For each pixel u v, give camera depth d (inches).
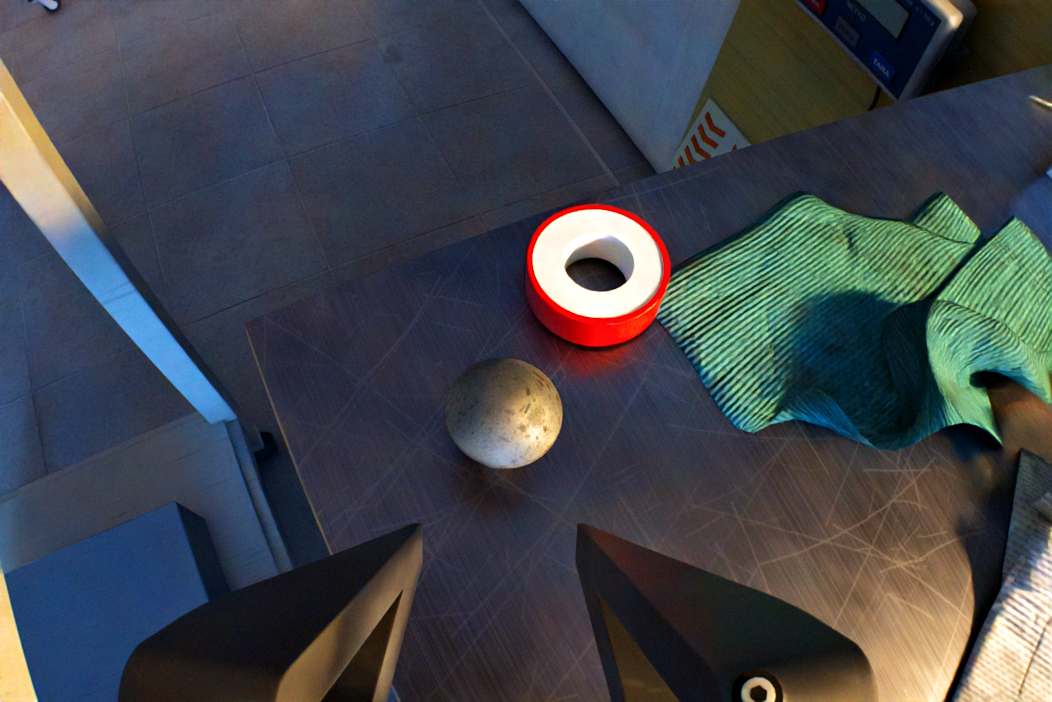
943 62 22.18
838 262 10.27
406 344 8.75
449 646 7.17
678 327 9.35
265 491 32.35
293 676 2.64
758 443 8.74
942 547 8.35
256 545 30.03
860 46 25.13
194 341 43.28
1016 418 9.48
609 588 4.44
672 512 8.18
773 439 8.79
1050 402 8.76
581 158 54.55
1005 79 14.05
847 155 11.55
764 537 8.16
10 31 55.65
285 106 53.64
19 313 42.27
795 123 33.72
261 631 2.93
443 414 8.39
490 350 8.86
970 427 9.28
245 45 56.75
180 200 48.23
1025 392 9.74
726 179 10.79
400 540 4.84
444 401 8.47
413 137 53.49
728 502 8.32
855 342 9.60
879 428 8.99
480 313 9.09
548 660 7.22
